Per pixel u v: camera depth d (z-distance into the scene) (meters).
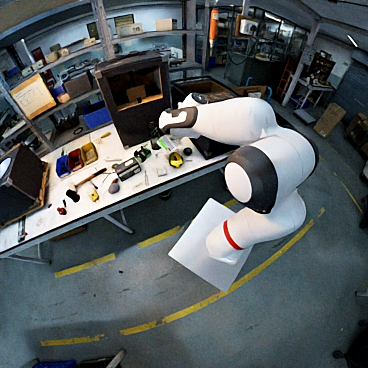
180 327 1.003
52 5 0.303
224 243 0.414
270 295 1.112
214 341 0.909
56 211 0.790
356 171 1.937
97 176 0.932
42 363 0.525
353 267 1.066
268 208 0.208
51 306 0.969
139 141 1.054
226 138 0.294
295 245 1.363
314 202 1.633
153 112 0.906
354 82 2.046
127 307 1.094
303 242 1.370
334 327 0.730
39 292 1.026
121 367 0.713
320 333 0.744
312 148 0.205
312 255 1.272
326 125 2.207
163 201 1.700
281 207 0.224
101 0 0.410
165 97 0.849
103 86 0.618
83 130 1.197
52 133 1.233
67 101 0.885
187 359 0.807
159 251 1.407
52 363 0.556
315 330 0.783
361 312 0.708
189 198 1.717
